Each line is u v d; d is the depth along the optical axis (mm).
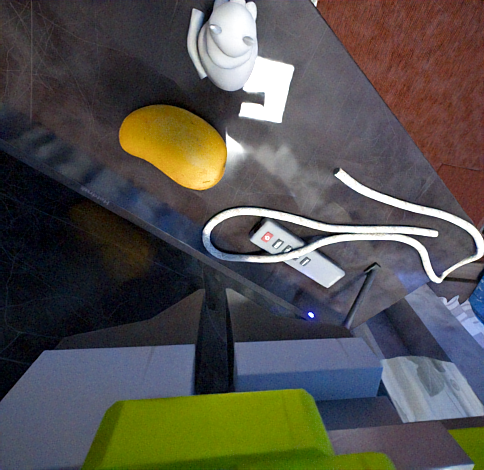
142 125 247
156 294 227
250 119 297
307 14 248
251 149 316
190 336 78
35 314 155
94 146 299
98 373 61
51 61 251
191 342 75
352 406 67
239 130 302
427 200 380
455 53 901
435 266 461
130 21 240
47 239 192
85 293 184
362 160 336
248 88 279
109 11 235
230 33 182
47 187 224
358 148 327
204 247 394
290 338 79
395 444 50
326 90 286
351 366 66
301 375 64
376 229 390
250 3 234
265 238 368
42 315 157
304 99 290
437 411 596
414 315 1047
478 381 834
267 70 271
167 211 354
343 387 67
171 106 256
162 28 245
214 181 279
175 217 360
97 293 190
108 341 74
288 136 311
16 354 137
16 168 216
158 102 279
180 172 263
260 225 365
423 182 362
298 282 454
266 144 314
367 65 899
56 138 290
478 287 1530
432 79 941
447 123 1037
